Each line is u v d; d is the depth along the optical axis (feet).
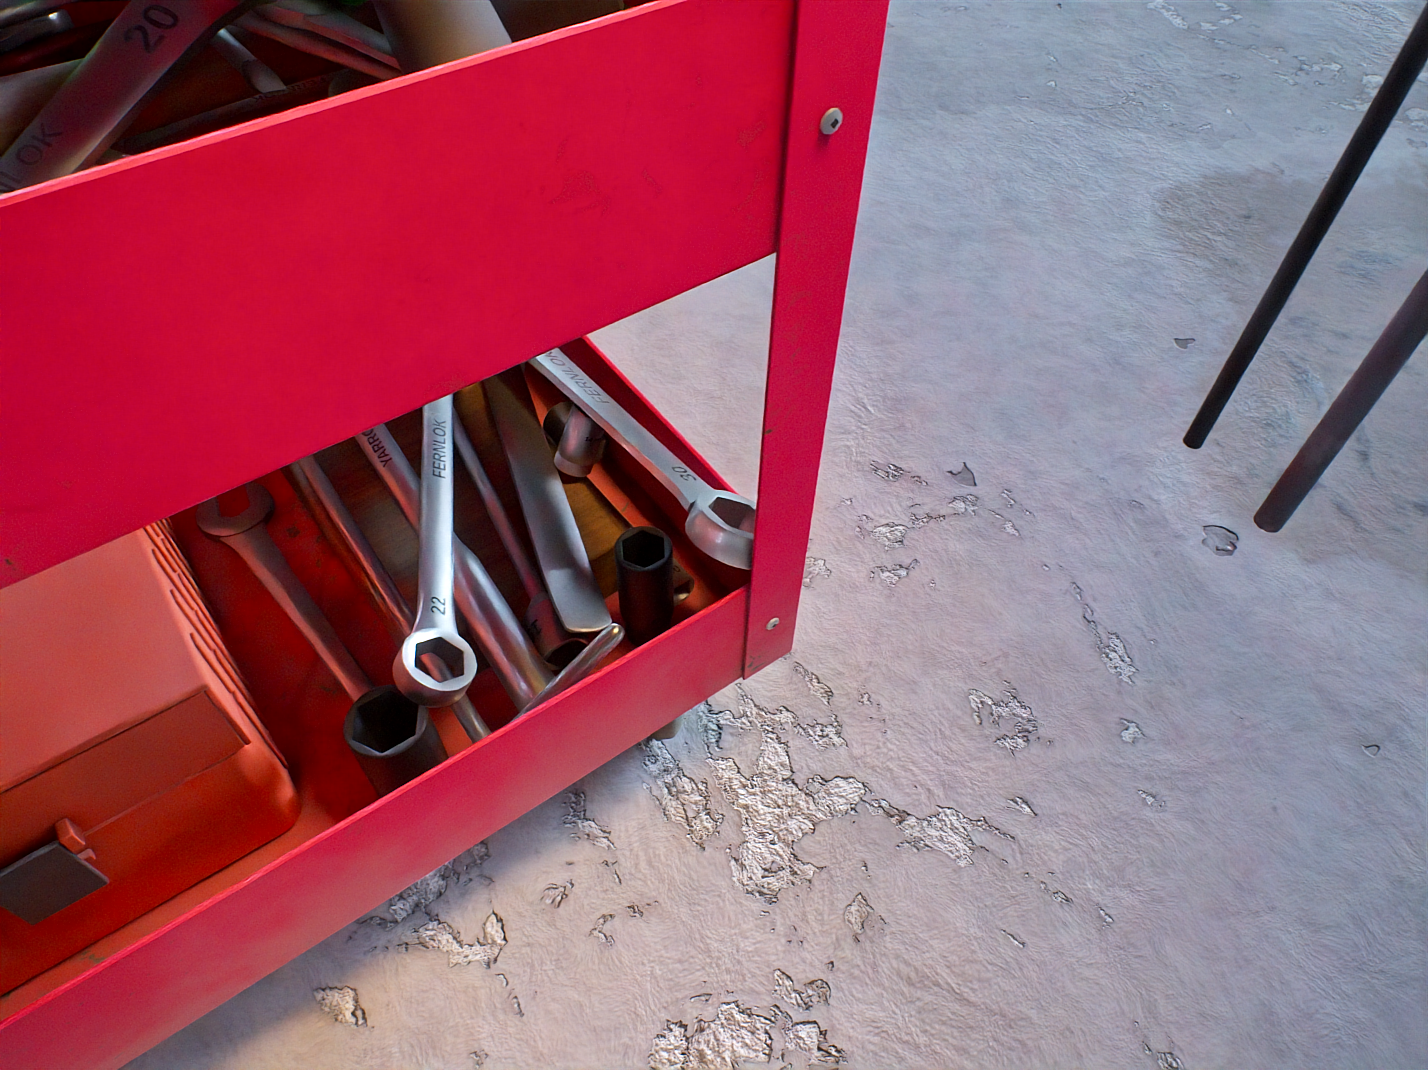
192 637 1.309
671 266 0.981
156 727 1.234
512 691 1.530
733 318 2.910
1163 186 3.377
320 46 0.949
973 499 2.479
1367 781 2.016
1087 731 2.079
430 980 1.755
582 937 1.804
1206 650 2.208
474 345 0.897
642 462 1.655
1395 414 2.690
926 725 2.083
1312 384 2.762
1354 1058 1.695
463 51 0.854
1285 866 1.903
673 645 1.525
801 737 2.062
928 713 2.101
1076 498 2.486
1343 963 1.792
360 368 0.840
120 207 0.644
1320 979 1.775
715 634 1.587
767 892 1.860
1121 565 2.355
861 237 3.171
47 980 1.427
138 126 0.932
